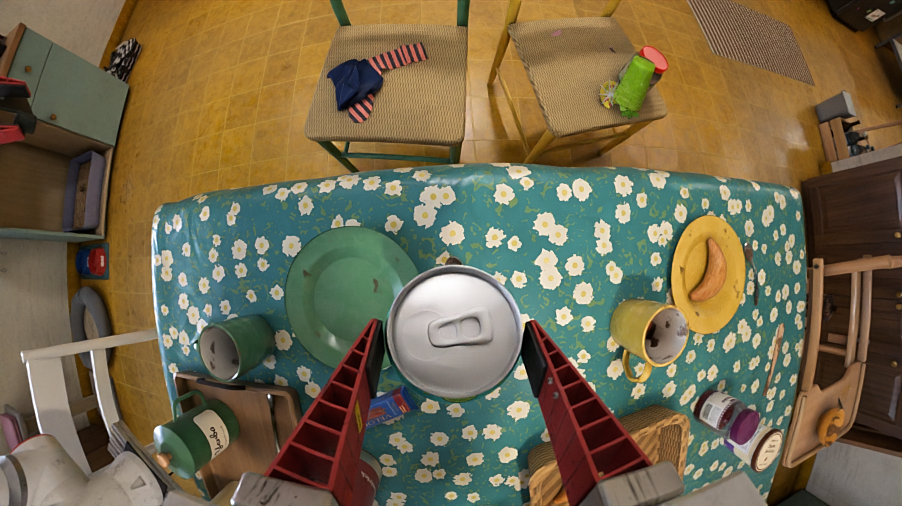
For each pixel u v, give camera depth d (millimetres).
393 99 733
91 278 1181
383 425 405
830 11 1255
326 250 401
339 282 409
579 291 412
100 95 1000
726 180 420
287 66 1218
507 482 399
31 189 815
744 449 330
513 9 690
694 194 411
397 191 413
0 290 639
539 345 126
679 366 404
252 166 1198
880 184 629
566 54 737
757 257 410
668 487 54
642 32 1218
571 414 88
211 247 417
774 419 393
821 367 957
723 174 1183
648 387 404
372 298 408
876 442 523
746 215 412
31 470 177
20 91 96
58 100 738
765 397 397
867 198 708
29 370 279
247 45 1230
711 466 392
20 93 97
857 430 667
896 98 1218
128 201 1201
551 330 410
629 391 404
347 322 406
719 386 401
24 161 752
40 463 198
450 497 399
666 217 414
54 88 699
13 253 725
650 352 358
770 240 411
